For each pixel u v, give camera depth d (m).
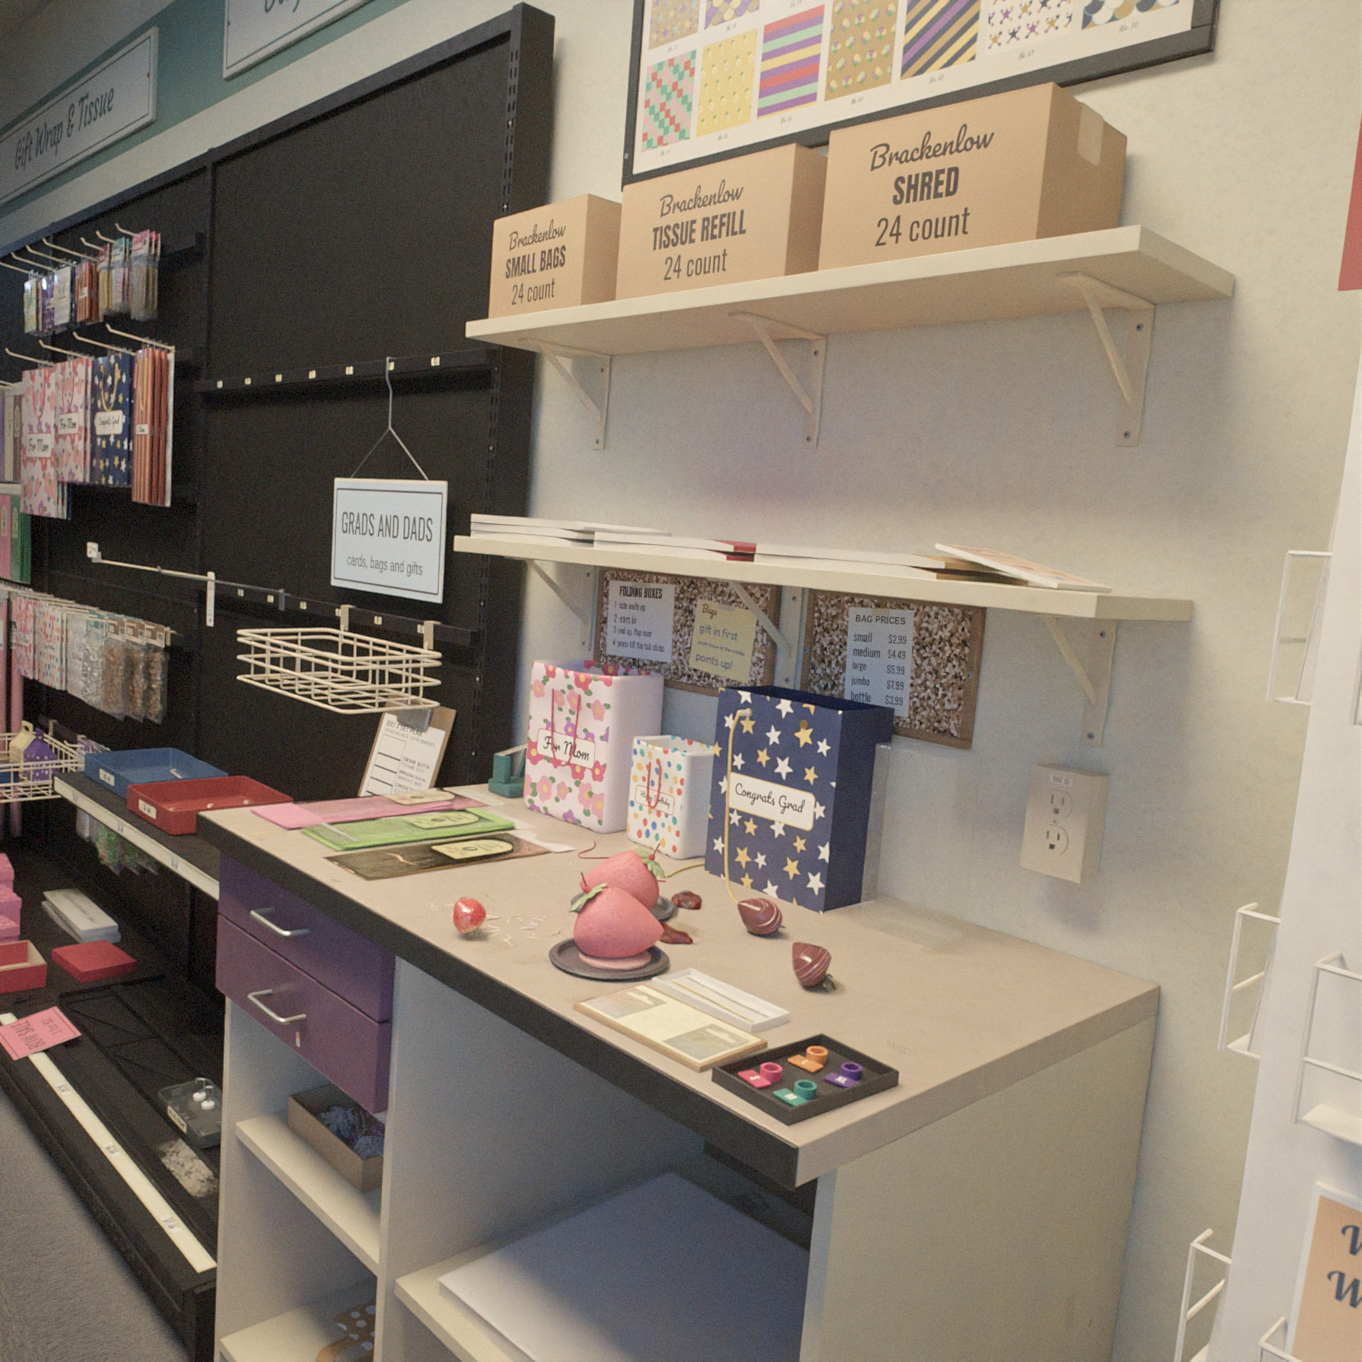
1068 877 1.259
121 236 3.188
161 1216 1.944
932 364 1.419
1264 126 1.138
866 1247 0.914
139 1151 2.115
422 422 2.104
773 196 1.345
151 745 3.118
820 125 1.517
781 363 1.494
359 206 2.249
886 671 1.465
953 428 1.400
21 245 3.824
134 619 2.993
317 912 1.426
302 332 2.432
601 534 1.581
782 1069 0.951
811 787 1.387
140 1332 1.886
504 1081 1.449
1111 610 1.080
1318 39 1.101
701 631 1.701
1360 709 0.558
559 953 1.176
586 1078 1.543
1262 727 1.153
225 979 1.632
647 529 1.739
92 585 3.432
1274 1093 0.590
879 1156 0.909
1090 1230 1.195
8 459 3.820
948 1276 1.009
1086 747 1.287
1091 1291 1.218
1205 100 1.178
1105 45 1.243
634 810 1.633
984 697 1.378
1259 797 1.157
